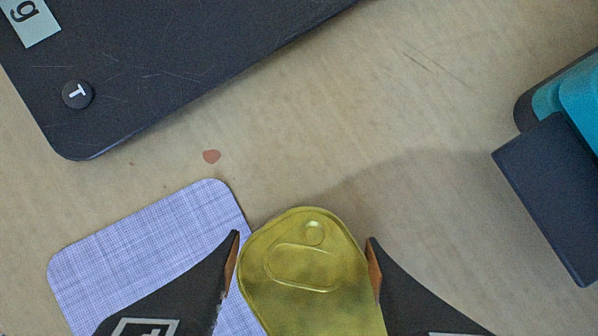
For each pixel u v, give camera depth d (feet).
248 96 0.920
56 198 0.886
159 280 0.876
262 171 0.908
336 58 0.935
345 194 0.912
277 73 0.926
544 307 0.911
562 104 0.759
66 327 0.866
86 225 0.884
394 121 0.929
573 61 0.928
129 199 0.892
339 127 0.923
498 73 0.948
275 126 0.917
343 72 0.933
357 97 0.930
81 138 0.839
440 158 0.927
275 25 0.874
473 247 0.914
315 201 0.908
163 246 0.881
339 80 0.931
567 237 0.756
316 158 0.915
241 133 0.913
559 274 0.918
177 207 0.889
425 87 0.938
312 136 0.919
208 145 0.908
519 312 0.907
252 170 0.907
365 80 0.933
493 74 0.947
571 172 0.766
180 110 0.911
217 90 0.918
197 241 0.885
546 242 0.922
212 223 0.889
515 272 0.914
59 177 0.889
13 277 0.870
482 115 0.938
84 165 0.893
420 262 0.907
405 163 0.923
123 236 0.880
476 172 0.928
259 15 0.874
